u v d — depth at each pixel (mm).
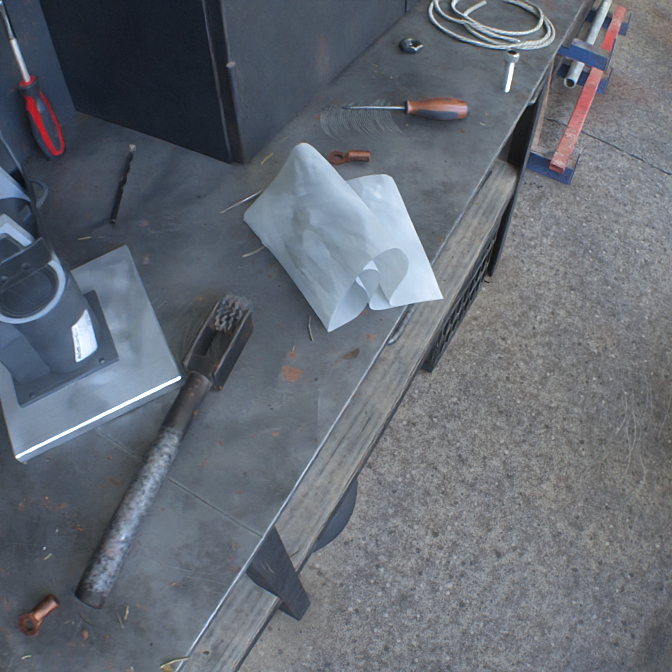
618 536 1321
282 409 479
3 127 599
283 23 549
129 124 659
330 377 493
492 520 1361
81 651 371
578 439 1463
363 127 657
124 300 519
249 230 577
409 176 614
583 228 1837
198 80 542
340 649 1207
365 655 1199
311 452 460
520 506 1376
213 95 550
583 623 1213
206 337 495
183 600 397
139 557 413
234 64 507
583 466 1423
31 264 359
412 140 645
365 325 519
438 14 806
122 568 408
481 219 1318
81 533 421
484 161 628
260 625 890
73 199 608
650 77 2356
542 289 1709
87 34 561
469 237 1290
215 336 514
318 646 1211
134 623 386
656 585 1245
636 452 1436
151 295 538
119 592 398
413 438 1476
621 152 2048
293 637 1222
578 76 2134
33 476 444
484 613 1243
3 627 375
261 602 901
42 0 546
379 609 1256
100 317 504
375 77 711
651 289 1711
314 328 518
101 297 521
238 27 490
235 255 561
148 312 512
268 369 498
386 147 638
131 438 465
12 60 562
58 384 469
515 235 1817
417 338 1158
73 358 465
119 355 489
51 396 469
